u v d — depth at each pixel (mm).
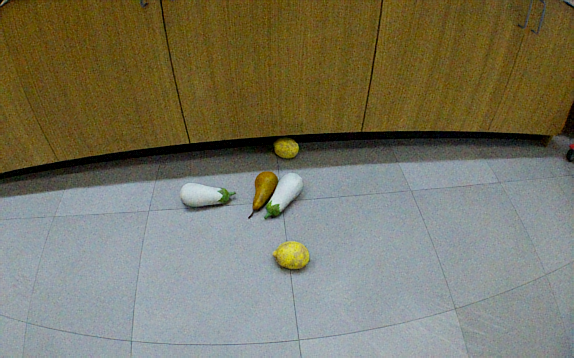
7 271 745
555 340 611
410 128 1084
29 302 688
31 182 1050
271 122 1009
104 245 868
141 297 763
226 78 864
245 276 826
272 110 973
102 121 897
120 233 902
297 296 789
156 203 989
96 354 628
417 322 728
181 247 880
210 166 1106
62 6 558
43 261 800
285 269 843
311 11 731
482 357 633
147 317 725
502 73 898
